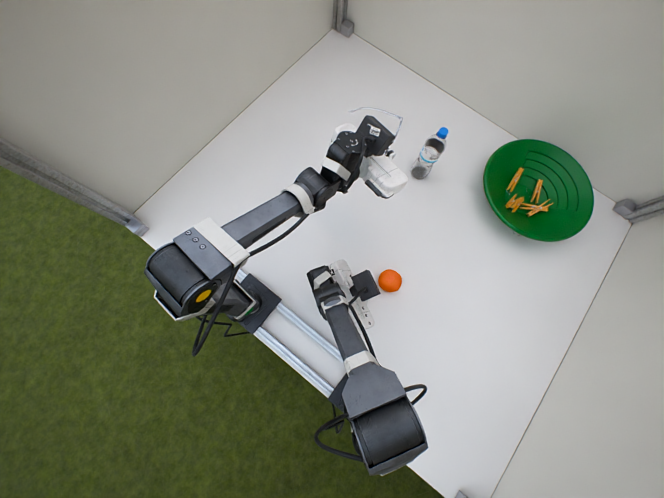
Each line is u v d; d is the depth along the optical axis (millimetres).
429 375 764
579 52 692
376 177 558
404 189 903
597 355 707
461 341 791
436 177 919
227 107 885
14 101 477
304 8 883
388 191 566
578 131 832
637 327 665
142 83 630
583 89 745
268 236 844
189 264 356
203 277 354
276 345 751
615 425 568
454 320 805
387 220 873
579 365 732
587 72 712
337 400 715
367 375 374
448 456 717
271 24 819
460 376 767
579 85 744
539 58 754
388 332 788
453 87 977
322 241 847
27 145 530
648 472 477
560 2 644
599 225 900
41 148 552
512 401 756
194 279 347
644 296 702
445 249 857
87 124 592
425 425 733
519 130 946
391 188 560
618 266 839
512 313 817
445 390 756
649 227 835
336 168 473
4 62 439
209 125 871
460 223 881
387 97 991
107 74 564
